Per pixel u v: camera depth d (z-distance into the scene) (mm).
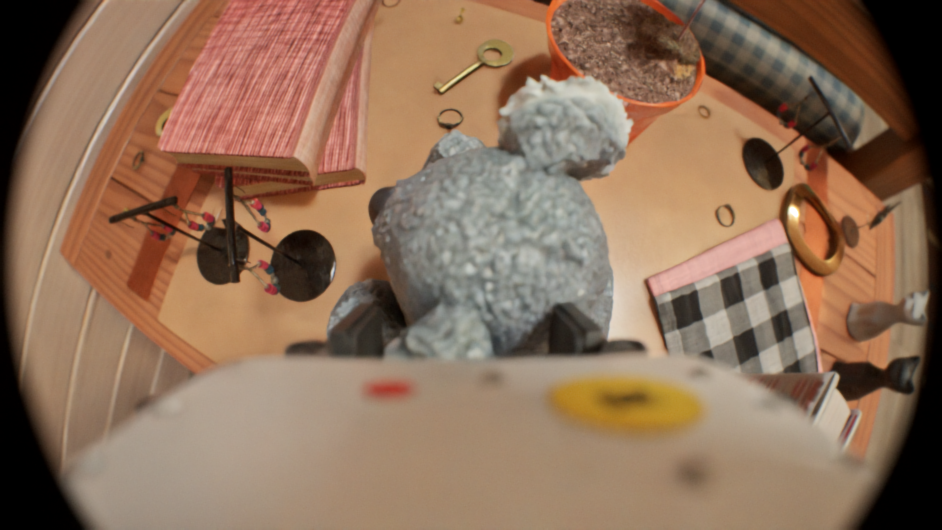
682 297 297
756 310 298
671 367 63
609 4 260
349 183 328
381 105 348
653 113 245
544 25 370
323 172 299
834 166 347
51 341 356
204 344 302
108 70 337
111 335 497
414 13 373
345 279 315
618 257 320
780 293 301
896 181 338
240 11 263
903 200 893
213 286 312
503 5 377
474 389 54
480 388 54
